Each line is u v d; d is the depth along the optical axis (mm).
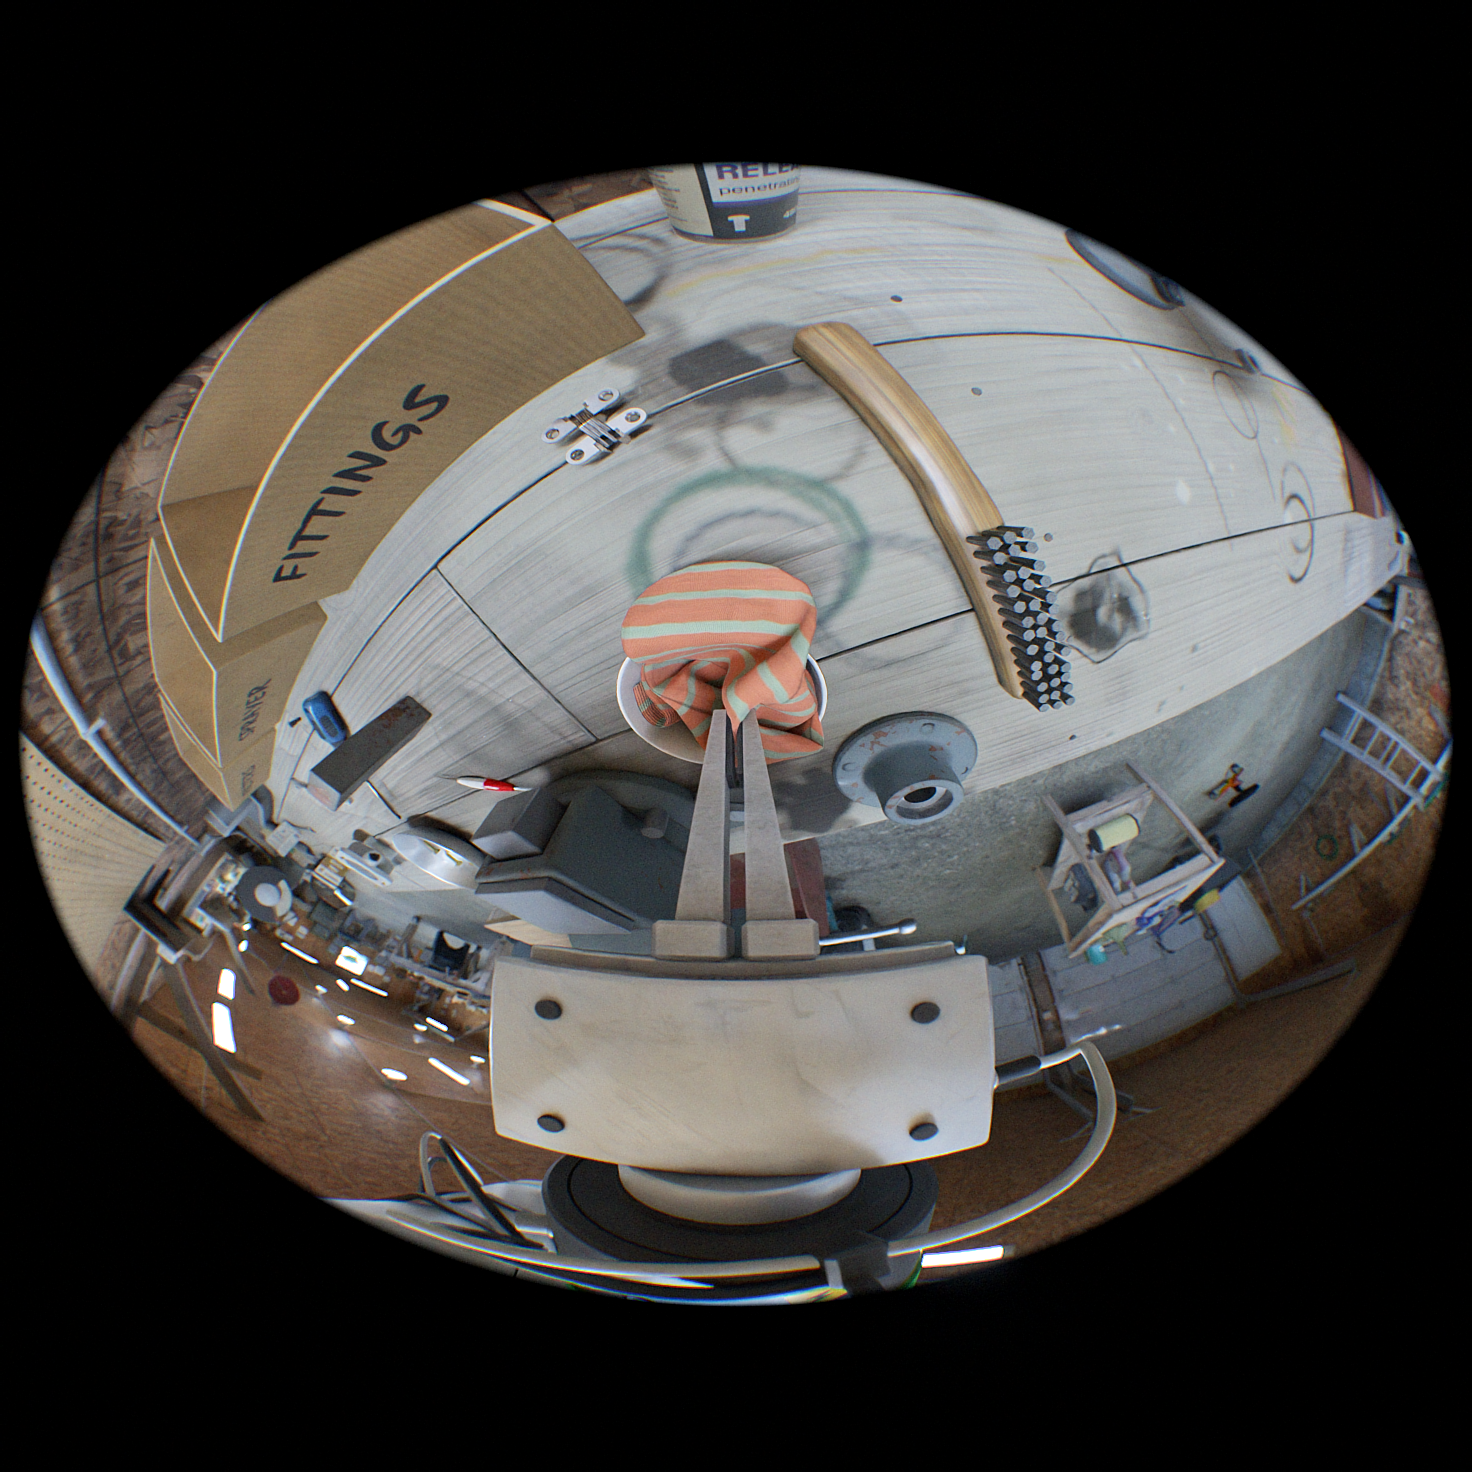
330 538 113
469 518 157
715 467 143
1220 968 1444
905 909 2136
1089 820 1155
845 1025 55
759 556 175
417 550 168
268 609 113
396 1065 1633
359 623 201
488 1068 3143
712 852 99
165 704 138
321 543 110
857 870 1770
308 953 5214
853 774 259
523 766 290
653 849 271
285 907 633
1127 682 199
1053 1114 968
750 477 146
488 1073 2841
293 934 5158
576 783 272
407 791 338
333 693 253
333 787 164
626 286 55
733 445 135
